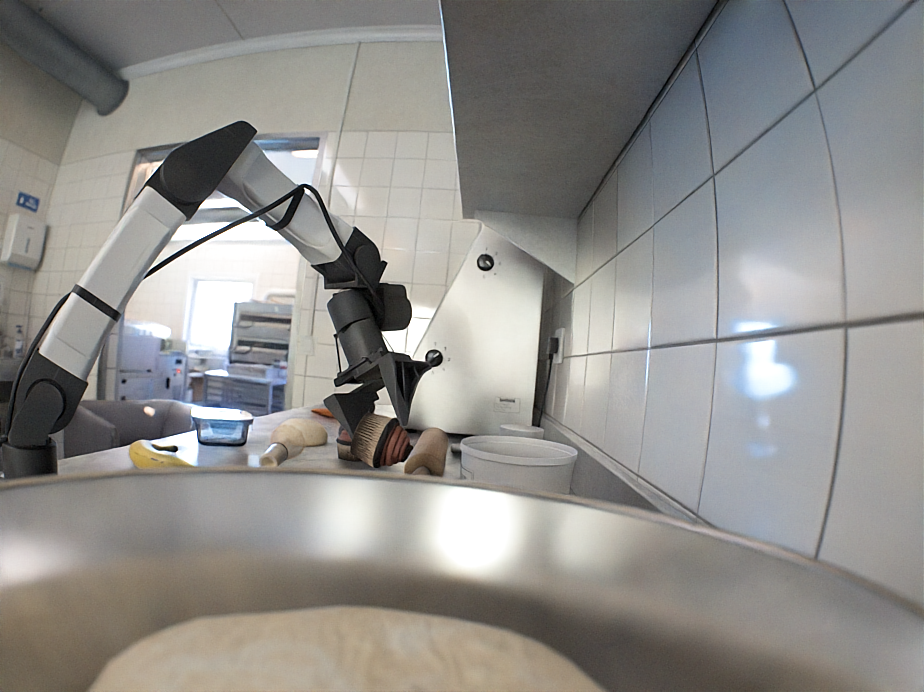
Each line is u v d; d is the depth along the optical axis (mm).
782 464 223
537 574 210
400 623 147
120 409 1885
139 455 504
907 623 66
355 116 1967
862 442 157
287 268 6698
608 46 377
